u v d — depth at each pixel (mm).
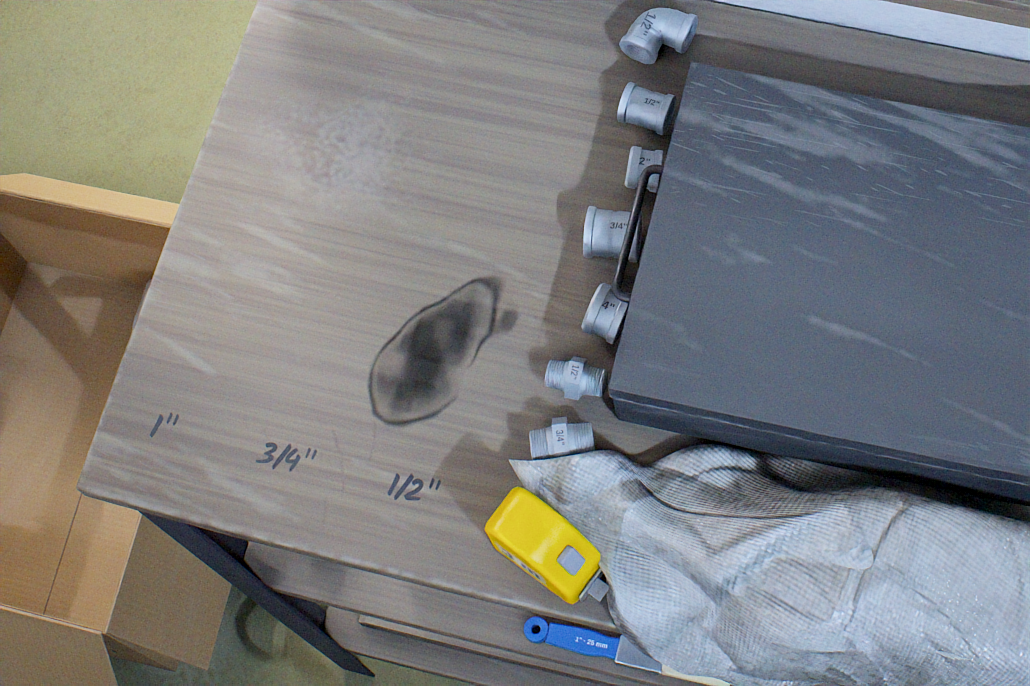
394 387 1235
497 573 1169
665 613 1136
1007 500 1181
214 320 1260
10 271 2187
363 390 1234
